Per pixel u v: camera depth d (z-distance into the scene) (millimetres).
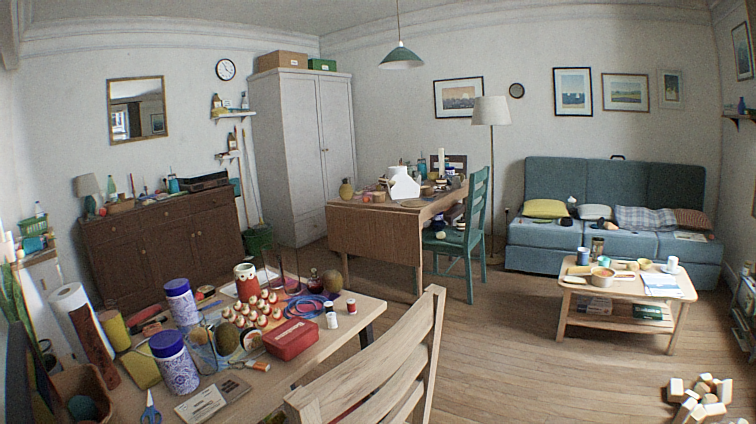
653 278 1547
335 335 885
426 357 711
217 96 3218
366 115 4344
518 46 3127
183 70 2896
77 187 1986
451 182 2770
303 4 3009
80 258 2149
